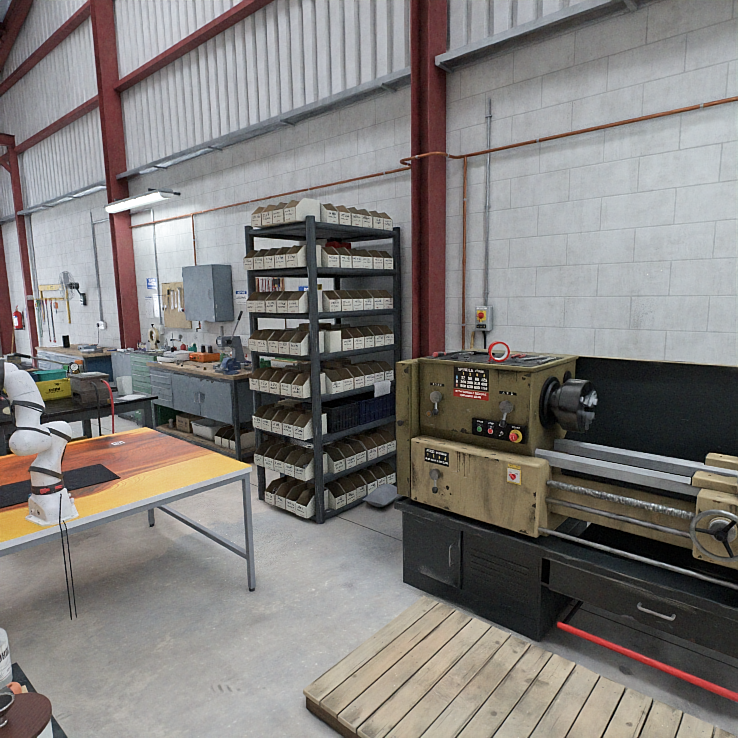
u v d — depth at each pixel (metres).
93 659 2.370
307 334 3.556
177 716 2.041
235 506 4.056
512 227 3.538
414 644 2.296
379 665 2.170
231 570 3.115
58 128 8.355
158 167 6.272
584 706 1.939
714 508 1.886
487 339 3.770
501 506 2.454
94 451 3.108
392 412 4.298
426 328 3.972
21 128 9.564
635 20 2.911
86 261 8.302
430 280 3.791
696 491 2.024
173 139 6.237
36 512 2.157
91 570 3.143
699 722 1.860
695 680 1.906
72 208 8.406
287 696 2.133
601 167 3.122
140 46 6.467
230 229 5.658
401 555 3.258
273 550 3.350
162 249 6.675
